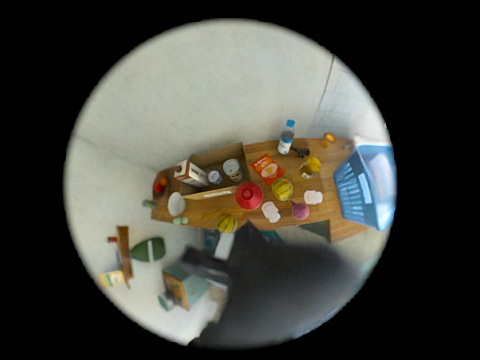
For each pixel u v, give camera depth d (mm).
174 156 578
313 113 256
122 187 445
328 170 324
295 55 76
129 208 480
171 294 424
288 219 347
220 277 61
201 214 489
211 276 68
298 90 185
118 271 209
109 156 338
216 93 232
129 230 437
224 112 313
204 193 387
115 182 392
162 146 458
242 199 238
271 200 394
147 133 337
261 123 366
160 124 313
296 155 403
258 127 390
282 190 310
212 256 86
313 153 371
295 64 103
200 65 133
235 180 453
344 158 292
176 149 510
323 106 201
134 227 484
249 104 277
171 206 521
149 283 390
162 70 114
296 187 369
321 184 326
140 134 327
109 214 318
